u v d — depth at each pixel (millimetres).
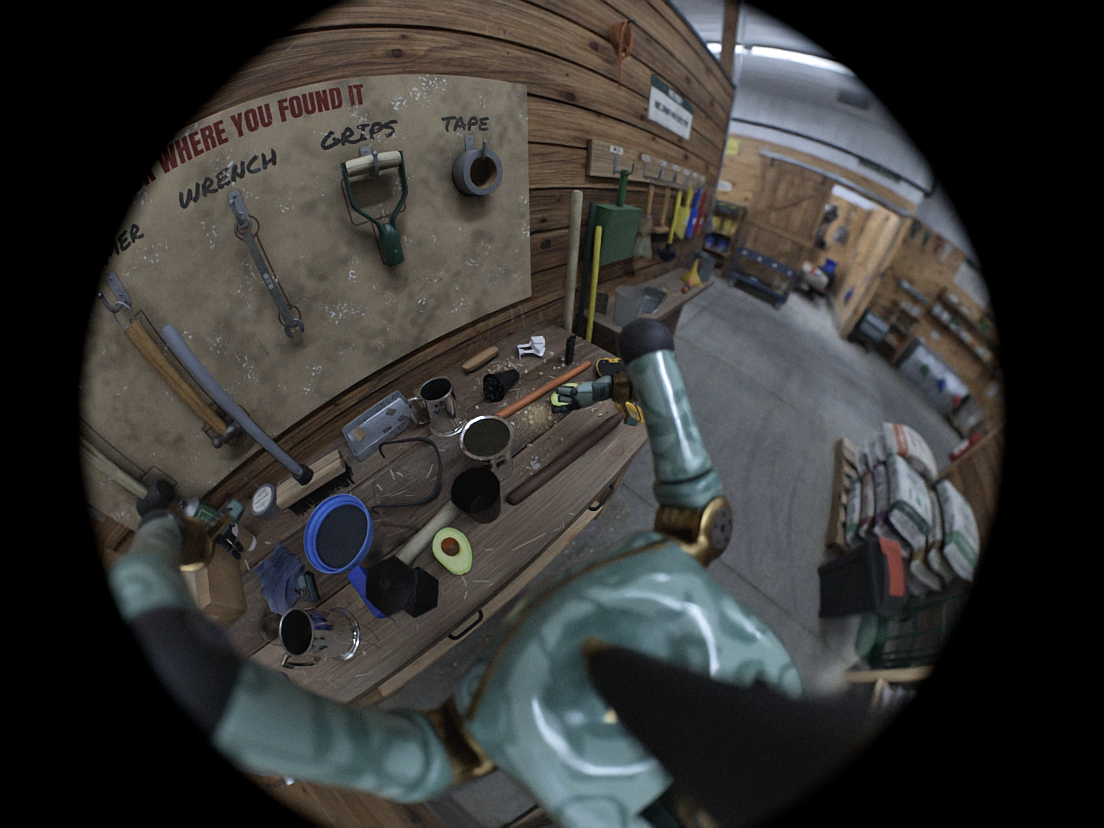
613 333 1054
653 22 314
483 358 796
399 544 471
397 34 161
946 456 1370
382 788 60
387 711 117
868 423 1810
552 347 889
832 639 753
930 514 574
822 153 1693
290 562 396
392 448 624
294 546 437
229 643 55
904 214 1204
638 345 285
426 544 455
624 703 79
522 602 216
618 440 641
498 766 102
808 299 4231
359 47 148
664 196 960
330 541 454
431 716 145
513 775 95
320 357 488
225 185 166
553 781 86
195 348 256
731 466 1581
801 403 1986
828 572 958
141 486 193
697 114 776
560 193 692
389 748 82
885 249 1783
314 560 412
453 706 151
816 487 1414
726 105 839
